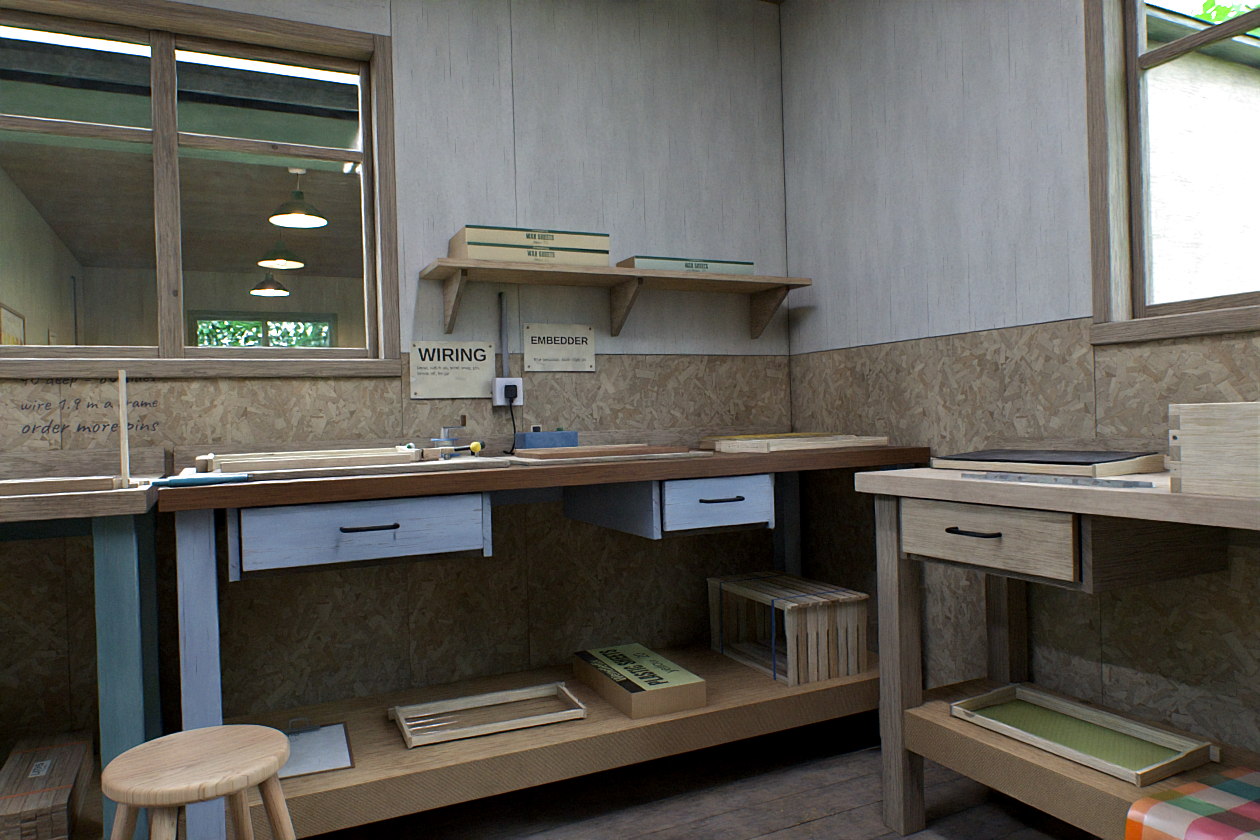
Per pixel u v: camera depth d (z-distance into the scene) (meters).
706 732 2.208
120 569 1.631
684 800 2.240
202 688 1.691
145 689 2.131
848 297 2.821
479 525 1.911
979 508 1.749
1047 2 2.121
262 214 5.742
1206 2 13.799
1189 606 1.852
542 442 2.510
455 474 1.876
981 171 2.320
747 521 2.222
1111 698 2.022
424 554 1.885
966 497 1.764
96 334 7.380
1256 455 1.292
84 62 3.305
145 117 3.666
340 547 1.781
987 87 2.293
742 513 2.216
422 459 2.072
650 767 2.458
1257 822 1.420
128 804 1.339
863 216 2.744
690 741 2.187
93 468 2.156
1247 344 1.733
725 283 2.781
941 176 2.447
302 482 1.738
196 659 1.687
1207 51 2.660
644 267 2.642
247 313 7.903
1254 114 2.733
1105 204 1.997
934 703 2.053
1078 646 2.097
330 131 3.998
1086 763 1.660
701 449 2.767
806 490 3.052
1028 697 2.020
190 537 1.684
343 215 5.838
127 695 1.635
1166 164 2.530
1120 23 2.014
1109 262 1.993
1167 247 2.529
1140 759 1.684
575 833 2.078
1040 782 1.679
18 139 3.555
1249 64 2.775
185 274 7.685
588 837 2.056
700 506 2.161
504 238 2.413
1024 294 2.208
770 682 2.442
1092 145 2.021
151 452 2.213
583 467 2.009
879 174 2.673
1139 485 1.512
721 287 2.866
